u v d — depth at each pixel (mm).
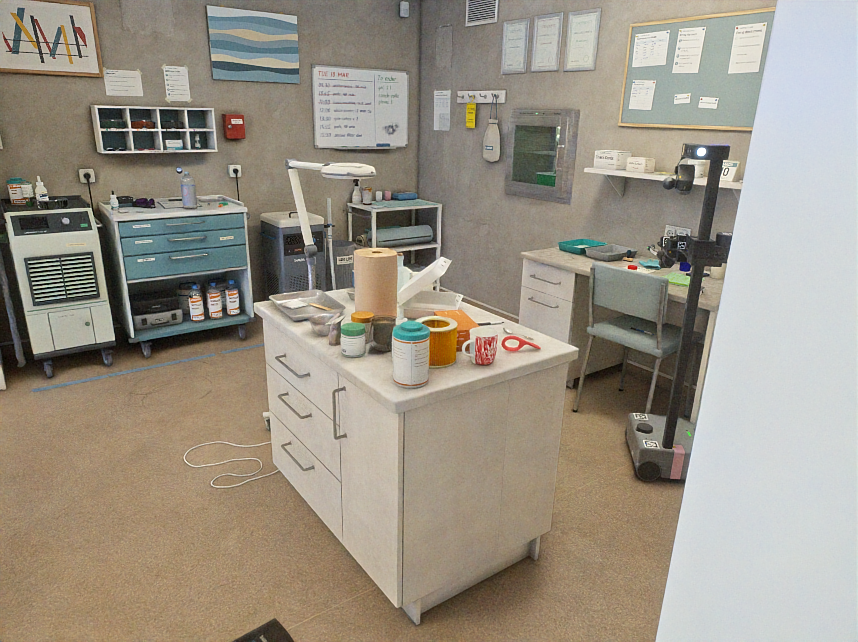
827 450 192
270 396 2396
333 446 1967
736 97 2932
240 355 3877
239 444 2848
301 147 4537
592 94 3617
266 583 2016
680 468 2591
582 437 2986
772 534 211
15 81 3444
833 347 185
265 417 2959
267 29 4139
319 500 2156
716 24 2949
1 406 3149
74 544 2173
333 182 4770
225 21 3972
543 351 1889
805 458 198
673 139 3247
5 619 1850
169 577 2031
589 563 2143
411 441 1633
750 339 206
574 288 3282
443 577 1876
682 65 3122
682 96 3151
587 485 2597
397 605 1790
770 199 193
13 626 1826
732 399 215
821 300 186
